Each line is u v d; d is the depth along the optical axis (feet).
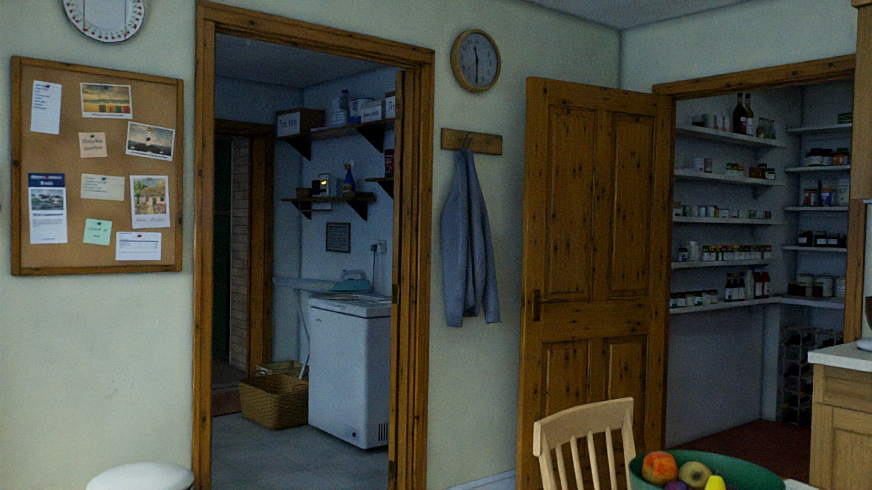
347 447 13.884
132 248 7.579
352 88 17.172
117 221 7.474
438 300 10.327
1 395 6.907
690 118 14.266
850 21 9.846
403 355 10.194
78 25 7.142
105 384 7.503
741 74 10.985
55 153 7.081
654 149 11.777
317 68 16.498
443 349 10.424
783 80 10.556
